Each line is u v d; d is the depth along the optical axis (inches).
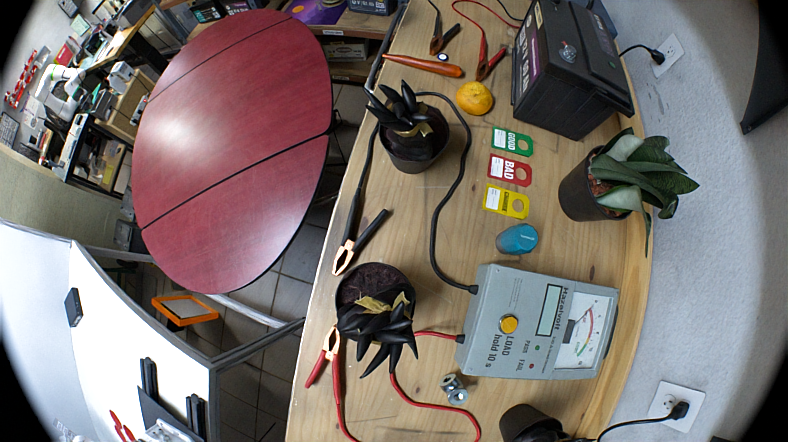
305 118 25.43
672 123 12.03
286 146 24.73
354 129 57.63
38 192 14.75
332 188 54.53
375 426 13.77
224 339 46.74
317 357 15.00
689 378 5.59
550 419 10.82
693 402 4.07
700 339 6.18
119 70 32.81
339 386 14.05
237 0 37.45
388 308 9.76
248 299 49.11
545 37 12.62
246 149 24.77
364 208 17.24
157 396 15.33
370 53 57.36
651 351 10.24
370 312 9.89
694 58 7.87
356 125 57.85
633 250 15.21
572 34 12.74
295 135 24.99
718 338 4.64
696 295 7.89
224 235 22.70
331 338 15.32
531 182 17.59
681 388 5.76
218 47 29.08
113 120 36.20
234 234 22.73
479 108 17.87
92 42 29.79
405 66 19.91
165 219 23.08
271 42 28.51
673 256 11.08
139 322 17.59
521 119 18.44
